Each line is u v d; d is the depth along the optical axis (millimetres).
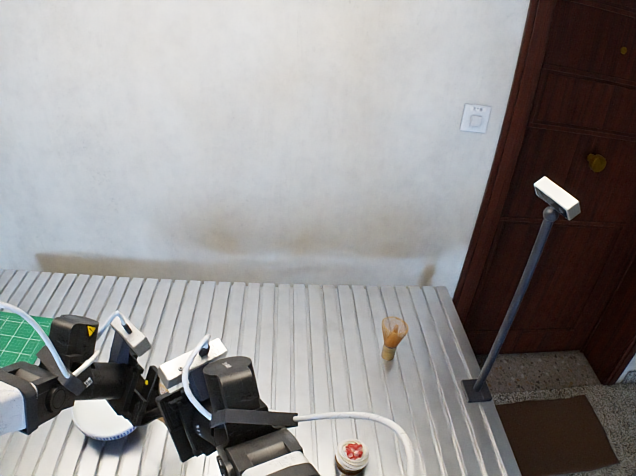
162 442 799
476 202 1358
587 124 1470
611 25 1282
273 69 1129
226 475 422
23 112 1148
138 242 1398
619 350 1836
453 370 1016
